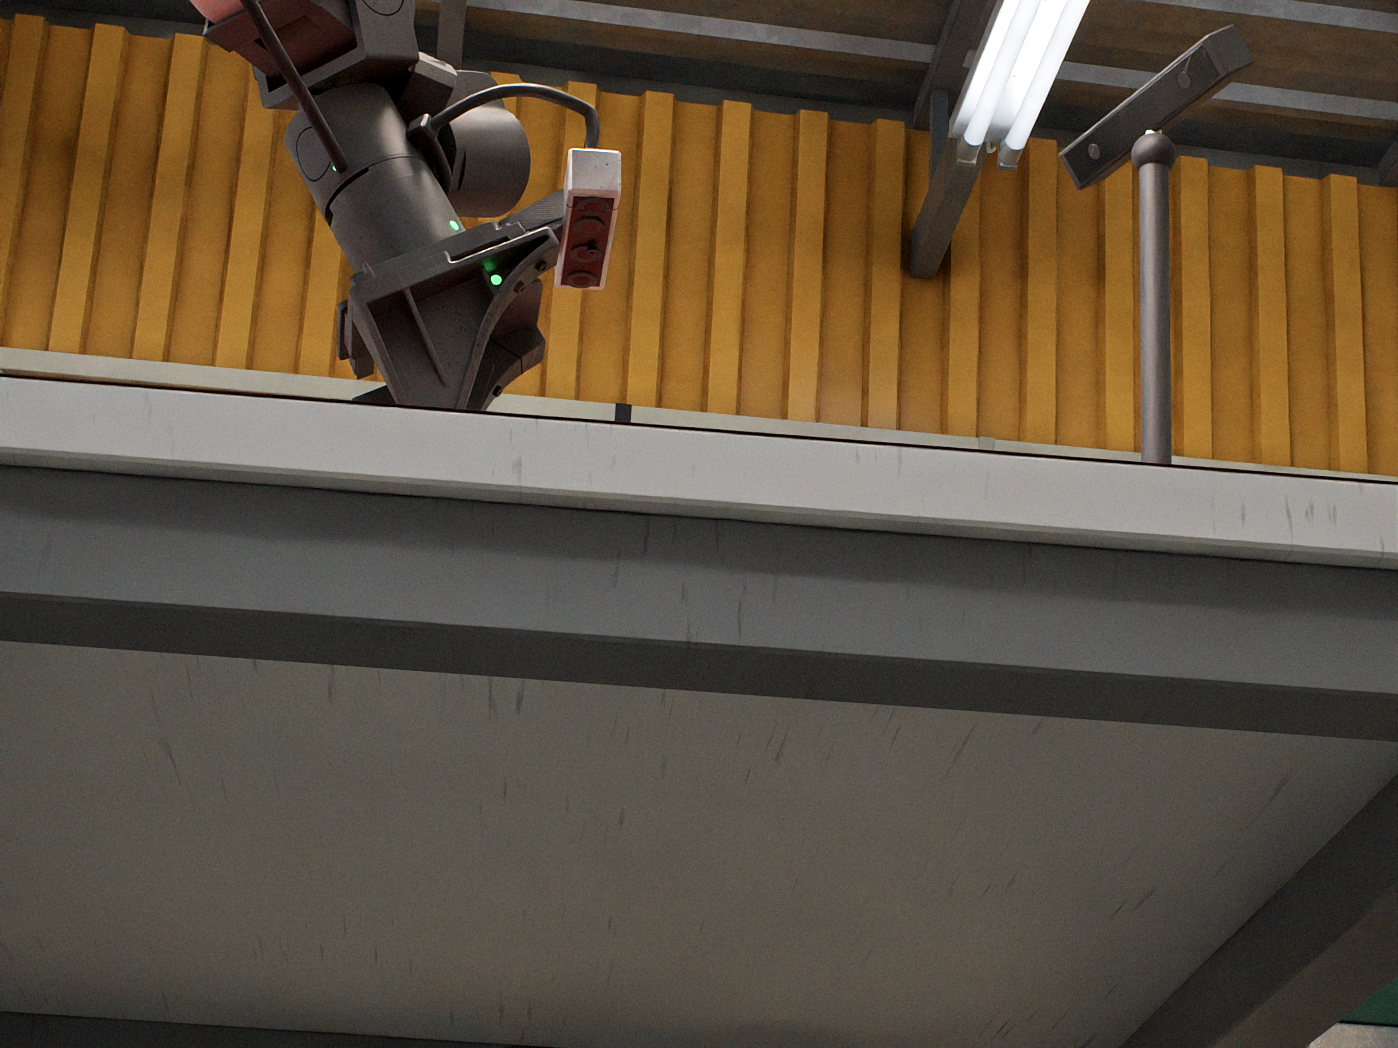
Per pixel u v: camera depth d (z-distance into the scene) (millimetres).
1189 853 1316
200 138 4662
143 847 1391
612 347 4613
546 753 1225
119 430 960
